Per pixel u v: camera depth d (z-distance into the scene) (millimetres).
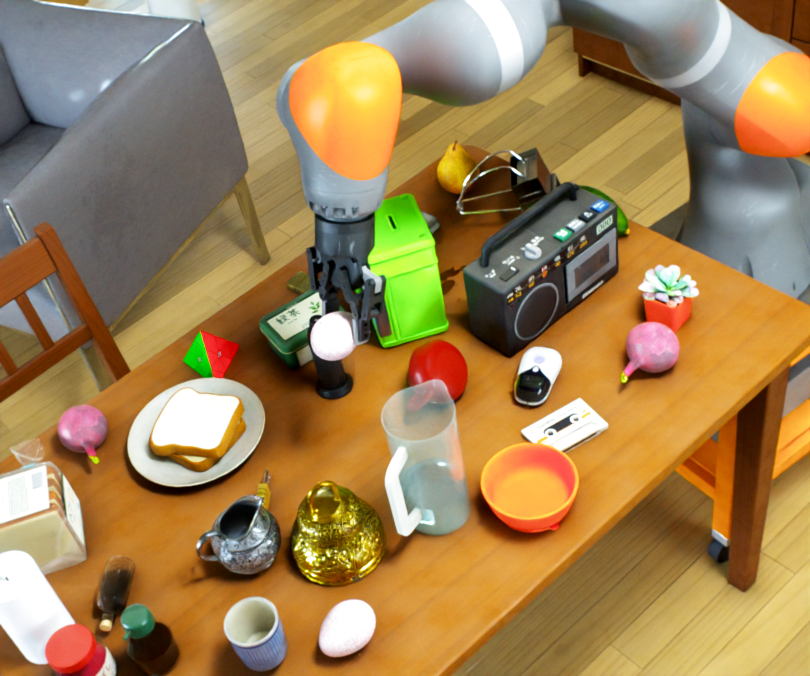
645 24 1388
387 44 1386
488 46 1328
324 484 1422
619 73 3317
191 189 2679
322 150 1305
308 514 1449
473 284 1649
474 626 1397
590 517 1475
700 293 1717
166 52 2506
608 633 2120
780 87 1599
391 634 1411
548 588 2211
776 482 2282
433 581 1453
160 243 2628
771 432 1802
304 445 1656
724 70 1568
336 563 1449
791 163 1922
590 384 1633
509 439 1591
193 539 1575
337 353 1445
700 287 1726
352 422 1670
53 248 2008
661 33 1410
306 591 1479
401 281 1671
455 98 1382
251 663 1379
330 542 1440
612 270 1764
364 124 1283
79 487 1683
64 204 2328
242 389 1728
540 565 1440
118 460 1706
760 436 1792
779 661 2019
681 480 2327
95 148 2368
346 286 1416
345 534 1436
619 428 1568
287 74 1362
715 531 2126
